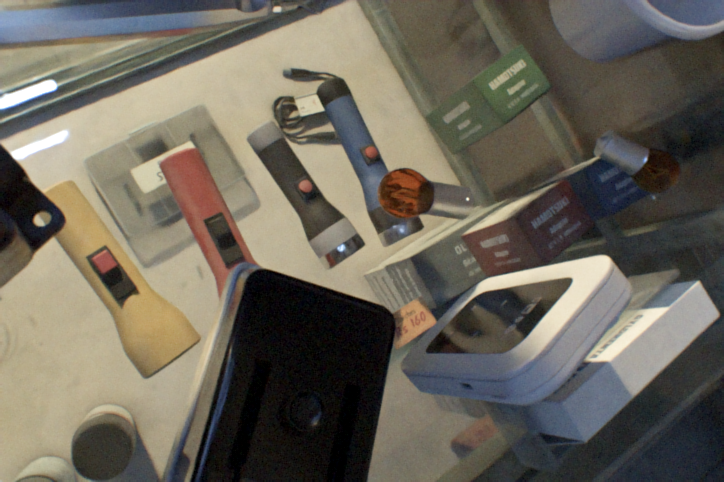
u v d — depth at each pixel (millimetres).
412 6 841
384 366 247
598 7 322
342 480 227
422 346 290
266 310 237
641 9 299
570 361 207
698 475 1453
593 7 324
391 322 255
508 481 320
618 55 348
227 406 221
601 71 641
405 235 552
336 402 235
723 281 387
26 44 255
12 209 247
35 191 252
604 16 322
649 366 273
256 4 291
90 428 551
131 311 467
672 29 302
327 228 532
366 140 566
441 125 607
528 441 327
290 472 221
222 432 217
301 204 539
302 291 245
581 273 231
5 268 229
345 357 242
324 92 568
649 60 591
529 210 532
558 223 539
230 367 226
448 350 262
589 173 558
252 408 253
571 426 260
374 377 244
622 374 268
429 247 699
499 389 216
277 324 237
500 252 571
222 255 495
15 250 220
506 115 540
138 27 269
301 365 235
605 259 226
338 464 236
